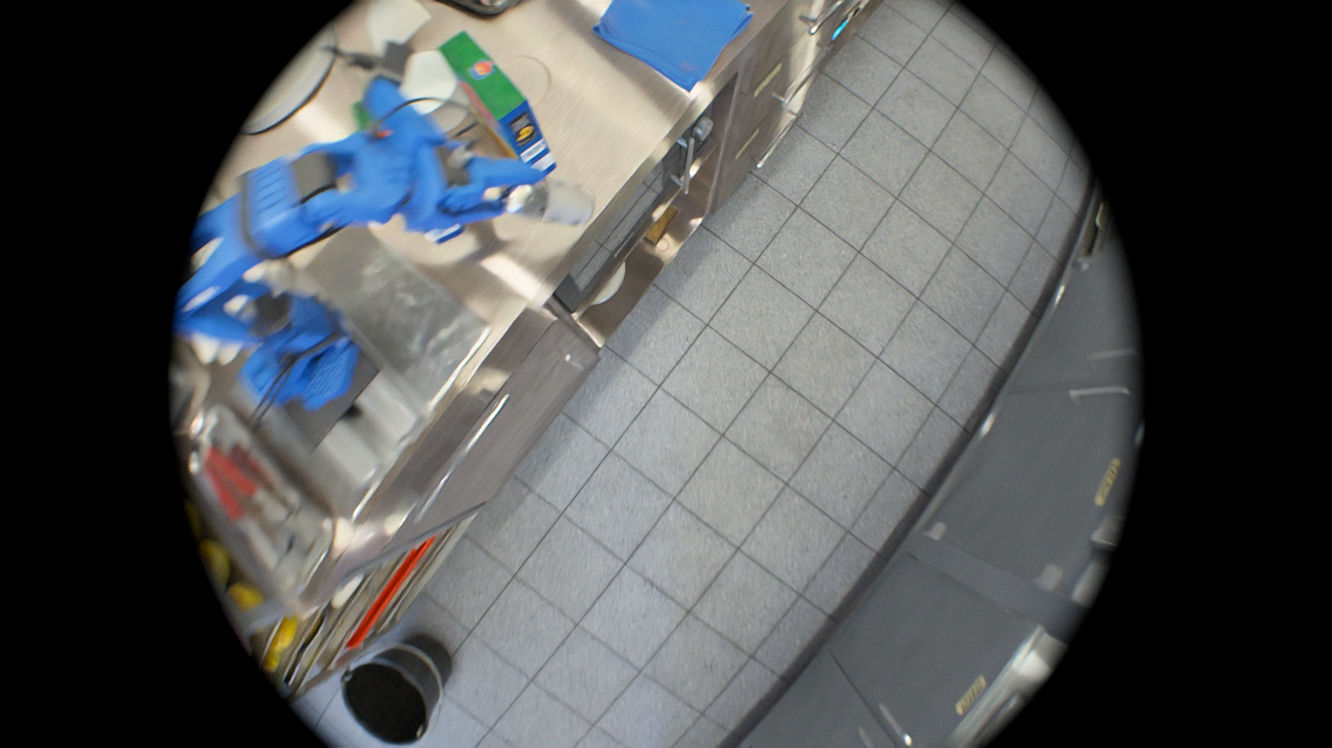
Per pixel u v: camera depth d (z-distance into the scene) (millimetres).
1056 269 1431
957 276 1432
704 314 1432
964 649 815
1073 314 1144
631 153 525
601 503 1397
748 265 1440
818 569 1377
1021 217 1444
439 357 511
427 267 519
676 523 1391
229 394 512
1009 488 1004
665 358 1424
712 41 530
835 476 1395
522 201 344
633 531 1390
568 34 537
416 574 1156
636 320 1433
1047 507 857
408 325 514
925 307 1426
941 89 1479
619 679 1360
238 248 231
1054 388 1059
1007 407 1204
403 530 737
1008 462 1064
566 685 1360
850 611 1350
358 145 260
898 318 1425
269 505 479
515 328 530
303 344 380
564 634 1371
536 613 1376
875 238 1443
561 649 1368
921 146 1463
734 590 1375
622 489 1399
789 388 1414
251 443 469
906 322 1424
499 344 520
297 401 463
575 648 1368
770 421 1408
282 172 231
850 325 1425
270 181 229
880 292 1431
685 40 530
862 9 1219
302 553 495
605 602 1377
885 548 1378
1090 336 1023
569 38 537
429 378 510
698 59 528
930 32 1497
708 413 1411
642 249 1296
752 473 1398
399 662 1146
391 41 262
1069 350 1082
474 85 397
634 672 1361
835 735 947
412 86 512
